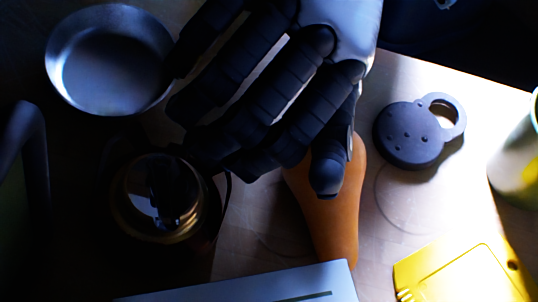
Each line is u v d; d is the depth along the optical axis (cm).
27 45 66.9
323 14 49.7
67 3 69.6
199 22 49.3
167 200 56.9
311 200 61.1
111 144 58.0
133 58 66.9
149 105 62.4
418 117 70.0
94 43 66.9
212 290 48.9
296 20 49.6
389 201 67.1
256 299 49.2
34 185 49.2
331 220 60.7
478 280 64.9
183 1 72.2
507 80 164.0
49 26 68.2
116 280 59.3
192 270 60.9
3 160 40.3
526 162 64.2
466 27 163.5
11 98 64.3
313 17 49.5
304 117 50.7
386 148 67.9
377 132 68.5
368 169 68.1
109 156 63.7
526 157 63.9
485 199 69.1
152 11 71.0
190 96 50.4
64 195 61.4
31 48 66.8
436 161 69.9
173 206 56.8
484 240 66.6
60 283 58.2
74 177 62.3
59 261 59.0
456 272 64.8
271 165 52.1
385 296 63.1
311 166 51.2
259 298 49.2
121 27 67.7
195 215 58.3
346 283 50.8
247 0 49.8
